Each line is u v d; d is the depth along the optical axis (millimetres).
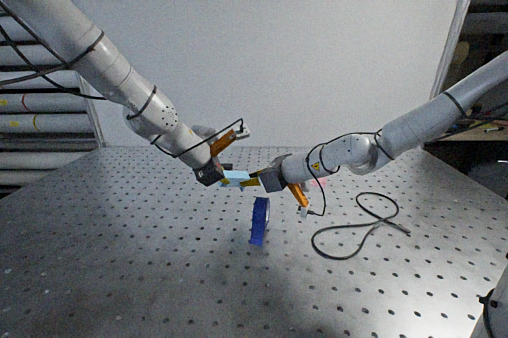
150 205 887
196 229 757
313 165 574
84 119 1768
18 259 660
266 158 1268
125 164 1242
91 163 1271
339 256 641
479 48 1520
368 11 1100
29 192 999
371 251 654
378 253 647
